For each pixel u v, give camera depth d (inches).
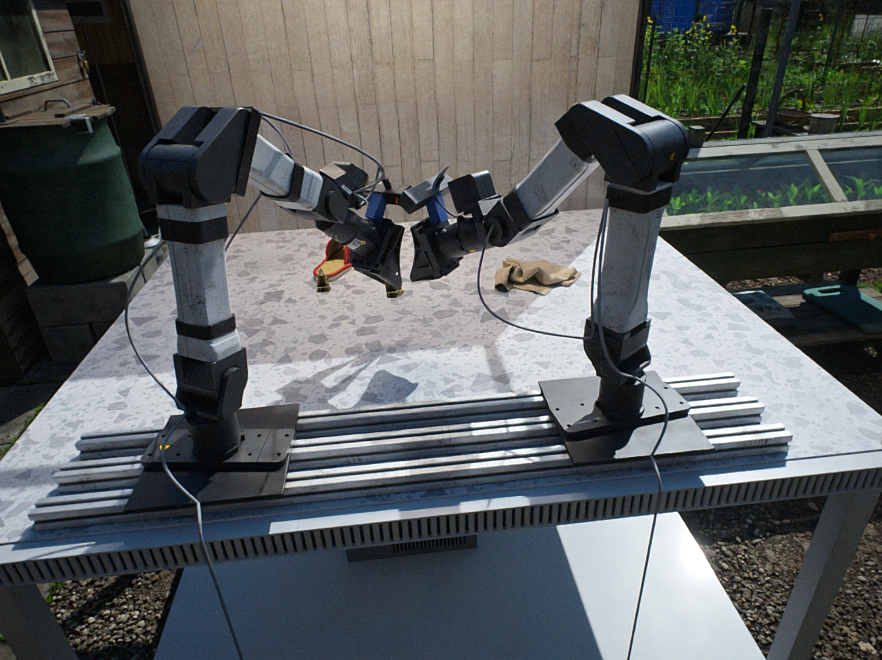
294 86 61.62
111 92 196.78
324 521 29.85
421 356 43.25
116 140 203.95
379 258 40.65
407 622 53.02
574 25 61.81
